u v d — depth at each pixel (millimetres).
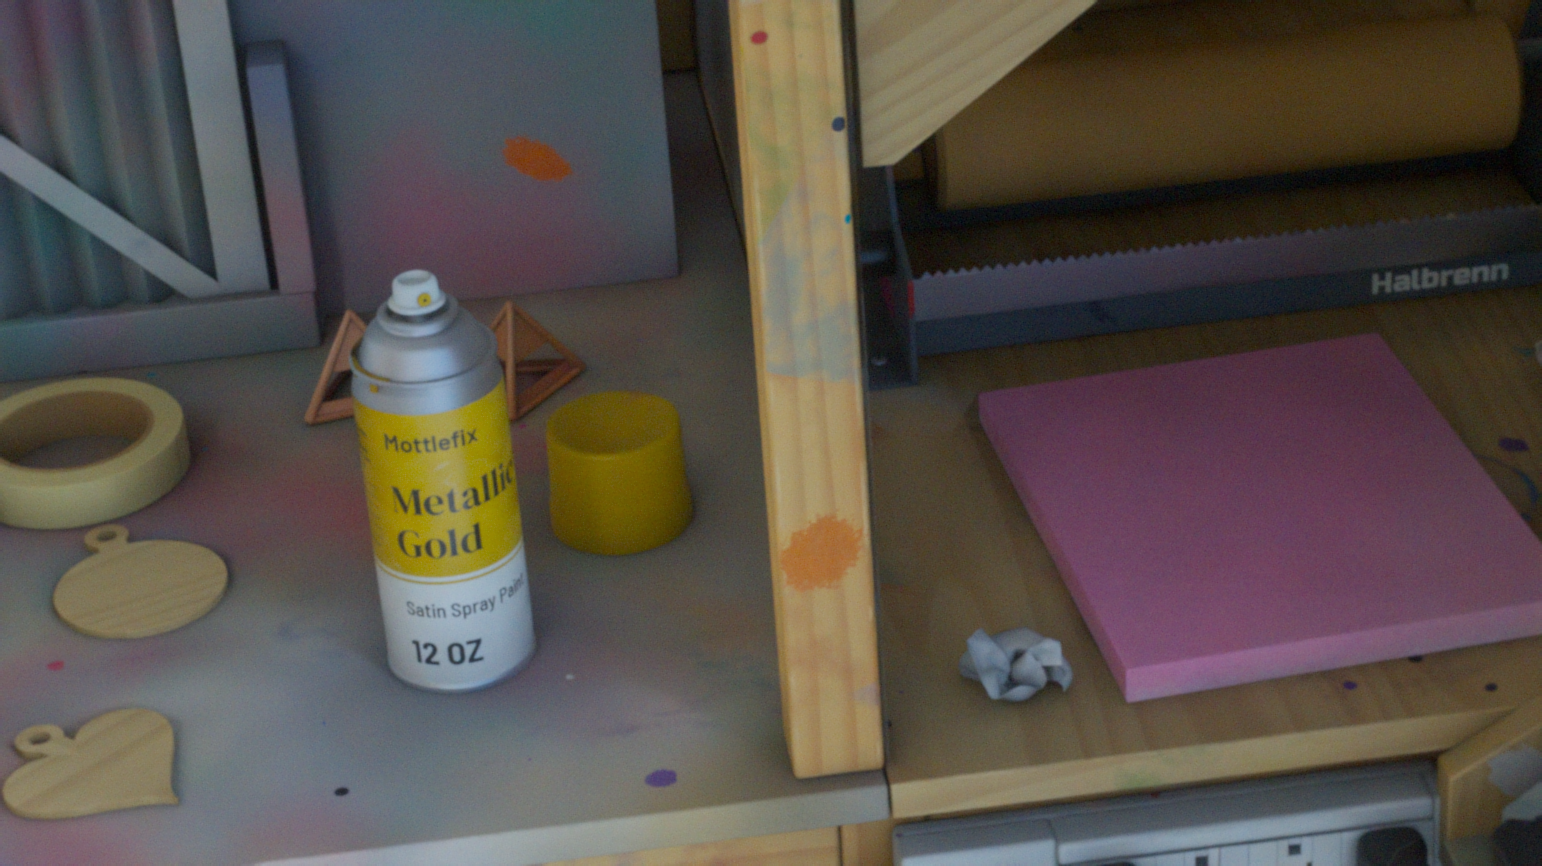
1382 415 1602
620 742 1438
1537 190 1820
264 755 1447
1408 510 1526
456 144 1763
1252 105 1723
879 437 1651
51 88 1709
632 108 1766
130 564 1585
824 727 1393
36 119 1718
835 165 1270
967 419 1661
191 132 1734
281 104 1704
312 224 1775
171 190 1741
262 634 1531
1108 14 2092
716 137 1971
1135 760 1408
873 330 1742
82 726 1475
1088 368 1698
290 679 1497
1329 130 1731
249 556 1592
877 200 1751
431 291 1412
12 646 1536
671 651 1497
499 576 1461
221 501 1638
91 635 1539
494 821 1394
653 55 1753
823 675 1380
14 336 1748
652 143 1777
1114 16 2089
